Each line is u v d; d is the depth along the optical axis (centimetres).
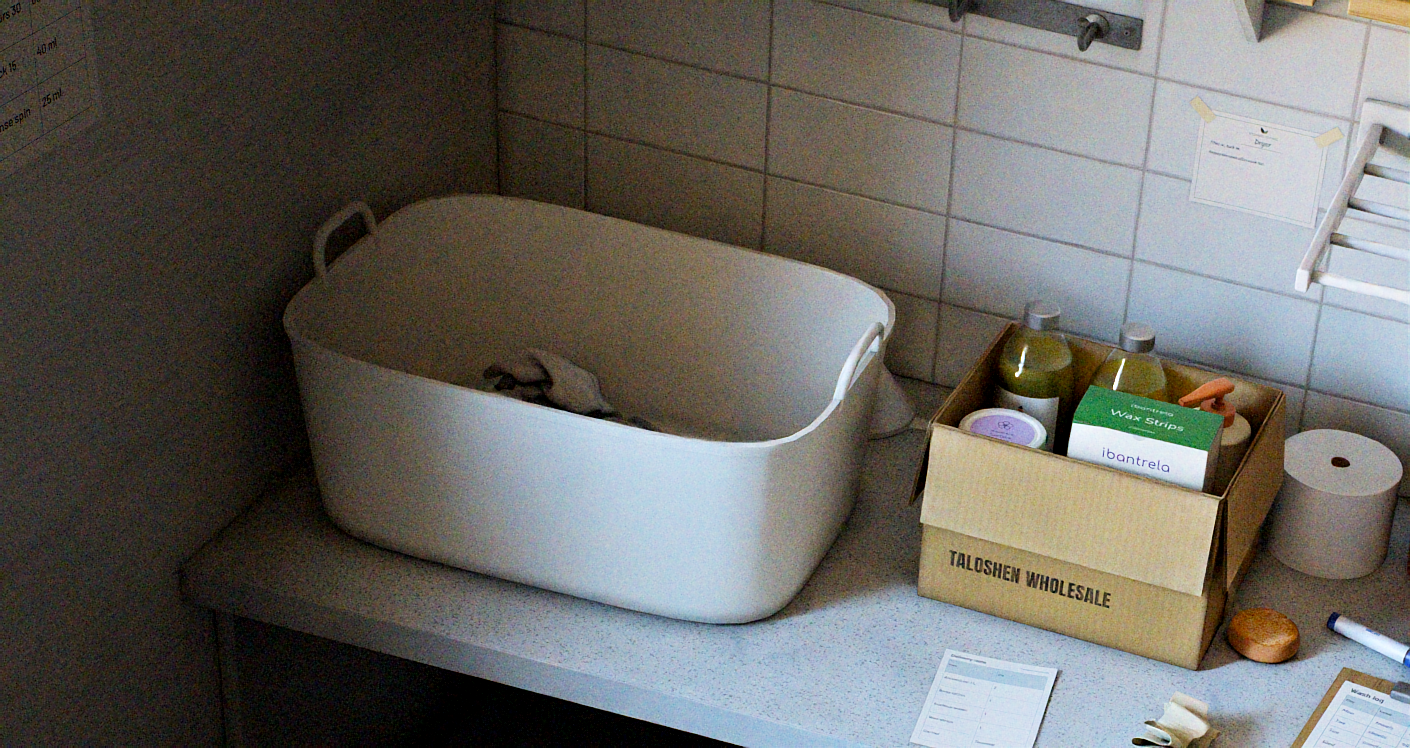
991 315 282.7
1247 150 265.9
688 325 268.4
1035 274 278.9
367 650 280.7
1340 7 256.4
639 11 274.9
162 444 235.9
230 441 247.1
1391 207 245.5
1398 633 260.1
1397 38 256.6
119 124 218.1
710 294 266.4
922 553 252.1
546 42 279.3
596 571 244.2
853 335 263.5
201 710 254.0
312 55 245.1
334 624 242.3
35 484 218.6
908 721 238.2
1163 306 277.1
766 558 242.8
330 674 273.7
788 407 269.7
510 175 288.5
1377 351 273.8
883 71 271.5
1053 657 249.3
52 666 227.5
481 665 240.5
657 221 286.9
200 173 231.5
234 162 236.4
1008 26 265.7
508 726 304.1
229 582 242.8
